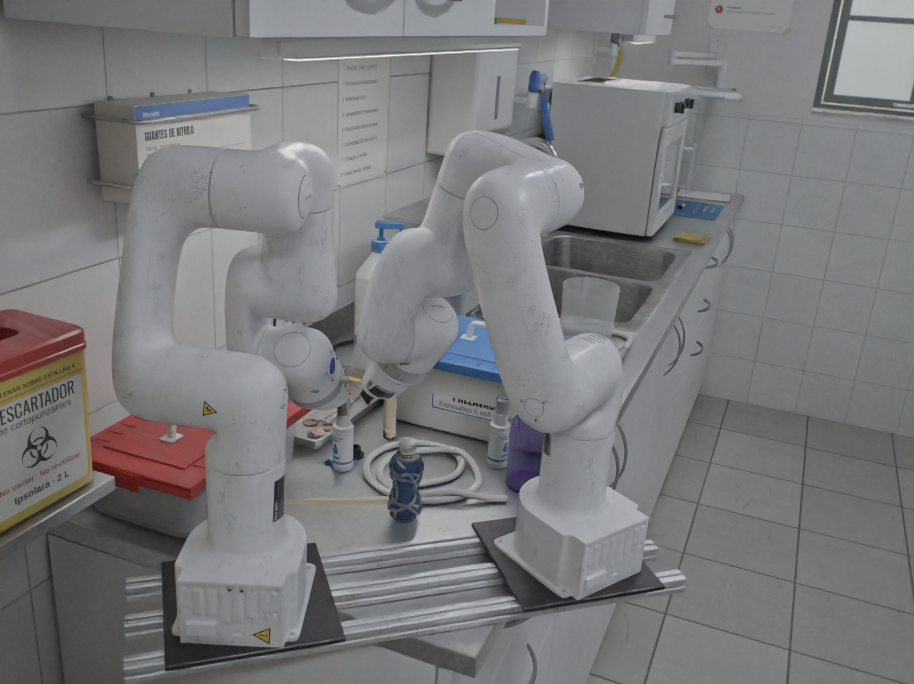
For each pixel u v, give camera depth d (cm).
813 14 332.6
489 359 137.5
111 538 109.8
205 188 84.4
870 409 367.6
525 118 269.2
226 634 88.3
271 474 87.9
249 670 107.6
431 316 106.1
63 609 118.0
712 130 358.1
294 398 106.3
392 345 103.3
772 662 229.8
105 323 117.9
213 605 87.0
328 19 95.9
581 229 283.6
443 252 100.3
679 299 218.7
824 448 350.0
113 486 104.0
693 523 291.3
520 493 105.8
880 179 340.1
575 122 270.1
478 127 199.6
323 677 103.0
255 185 83.7
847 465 337.5
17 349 89.2
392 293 100.4
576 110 268.9
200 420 85.2
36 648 117.5
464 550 110.1
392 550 107.1
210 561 89.3
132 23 88.1
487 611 97.6
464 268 102.1
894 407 363.7
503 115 213.8
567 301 238.4
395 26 110.7
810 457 341.8
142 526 112.1
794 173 351.2
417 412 142.6
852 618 249.2
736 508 302.0
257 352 102.1
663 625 241.1
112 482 103.7
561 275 237.2
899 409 363.2
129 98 114.2
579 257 273.9
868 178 341.6
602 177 272.0
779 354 375.0
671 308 211.4
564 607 101.0
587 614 184.7
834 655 233.9
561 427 89.6
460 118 198.2
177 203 85.3
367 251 186.4
